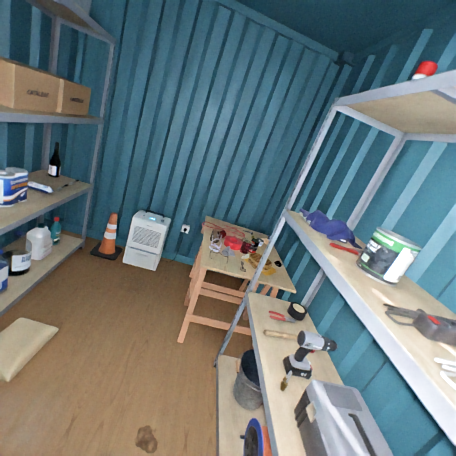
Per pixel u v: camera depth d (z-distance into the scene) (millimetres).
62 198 1869
